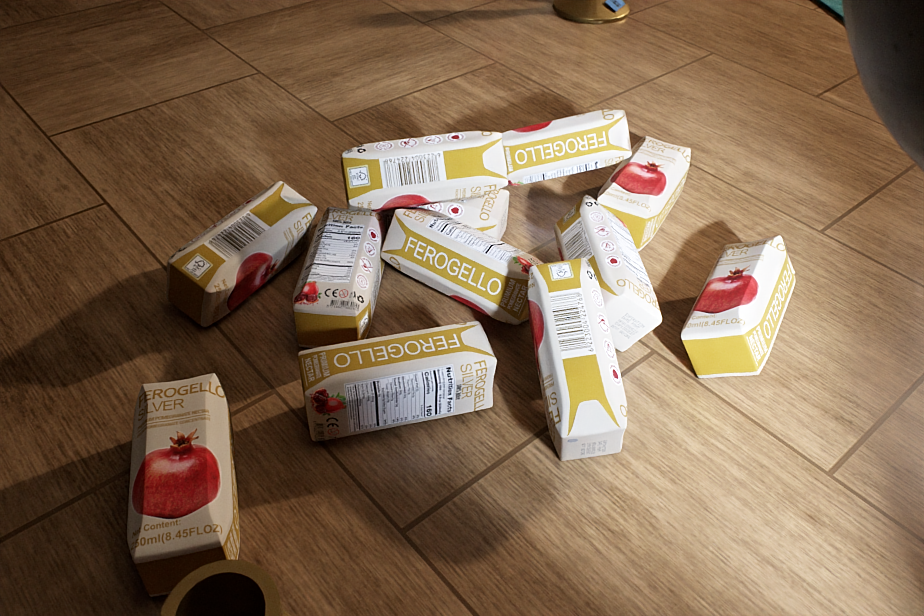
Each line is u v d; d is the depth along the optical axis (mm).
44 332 488
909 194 644
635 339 486
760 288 469
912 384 484
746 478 426
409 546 388
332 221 515
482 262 480
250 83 743
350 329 467
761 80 790
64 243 554
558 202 615
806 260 572
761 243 504
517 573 379
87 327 493
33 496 401
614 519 404
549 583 376
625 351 495
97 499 401
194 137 667
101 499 401
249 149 656
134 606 360
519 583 376
